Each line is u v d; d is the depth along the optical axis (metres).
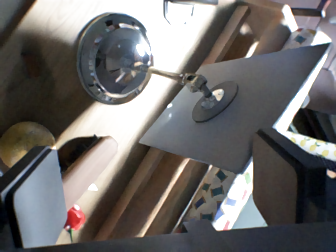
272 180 0.100
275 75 0.346
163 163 0.667
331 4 1.280
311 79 0.589
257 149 0.113
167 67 0.593
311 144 1.149
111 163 0.574
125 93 0.524
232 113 0.353
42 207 0.098
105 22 0.473
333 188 0.074
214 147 0.330
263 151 0.106
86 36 0.461
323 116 1.614
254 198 0.121
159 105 0.609
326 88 1.294
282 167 0.091
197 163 0.576
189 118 0.420
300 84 0.303
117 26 0.481
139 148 0.609
